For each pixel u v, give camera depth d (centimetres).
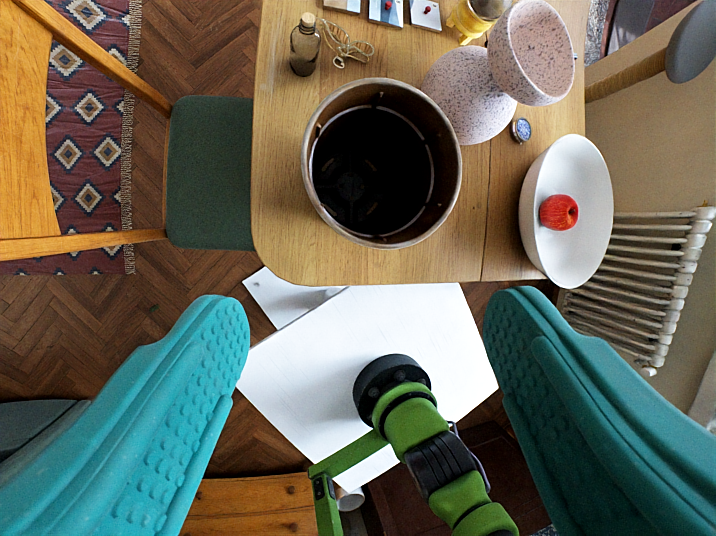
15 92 23.9
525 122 40.5
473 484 25.4
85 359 95.8
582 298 128.6
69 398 96.1
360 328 48.6
